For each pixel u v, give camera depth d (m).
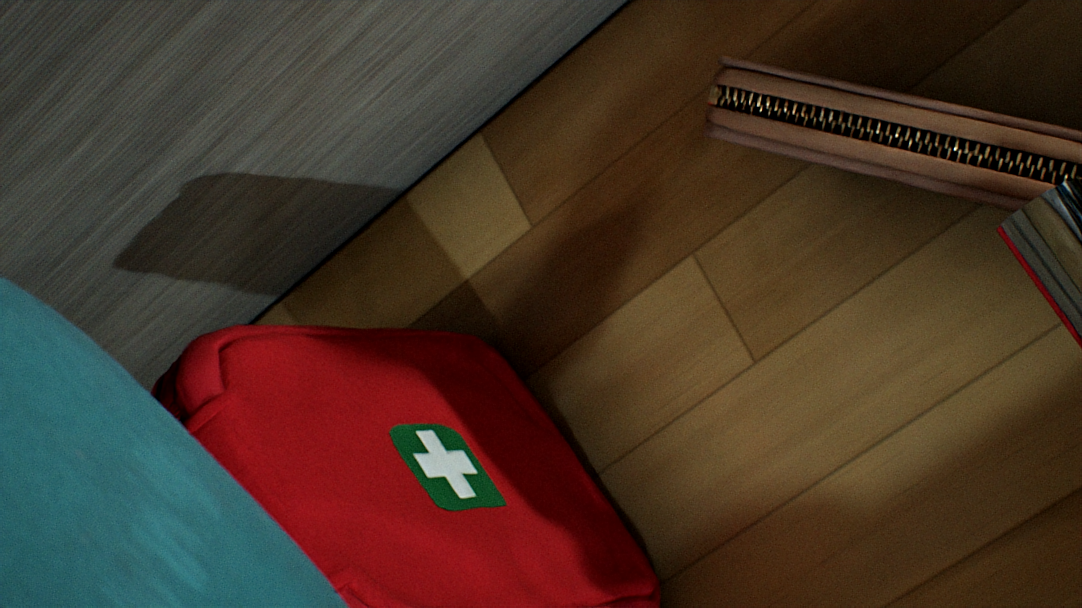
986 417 0.498
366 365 0.516
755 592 0.534
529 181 0.586
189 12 0.462
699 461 0.547
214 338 0.478
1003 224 0.274
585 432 0.569
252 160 0.547
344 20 0.501
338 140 0.562
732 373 0.542
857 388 0.520
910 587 0.508
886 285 0.516
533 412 0.567
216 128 0.519
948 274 0.506
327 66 0.519
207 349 0.471
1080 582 0.482
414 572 0.459
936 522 0.505
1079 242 0.268
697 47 0.554
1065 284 0.269
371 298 0.619
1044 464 0.489
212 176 0.543
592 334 0.570
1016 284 0.495
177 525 0.052
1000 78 0.501
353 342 0.520
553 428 0.566
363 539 0.452
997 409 0.497
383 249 0.618
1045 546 0.487
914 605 0.507
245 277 0.617
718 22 0.551
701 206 0.551
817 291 0.528
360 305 0.622
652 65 0.563
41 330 0.054
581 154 0.575
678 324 0.553
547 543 0.508
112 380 0.056
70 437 0.050
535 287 0.583
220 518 0.055
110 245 0.551
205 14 0.466
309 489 0.451
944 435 0.505
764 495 0.534
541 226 0.582
